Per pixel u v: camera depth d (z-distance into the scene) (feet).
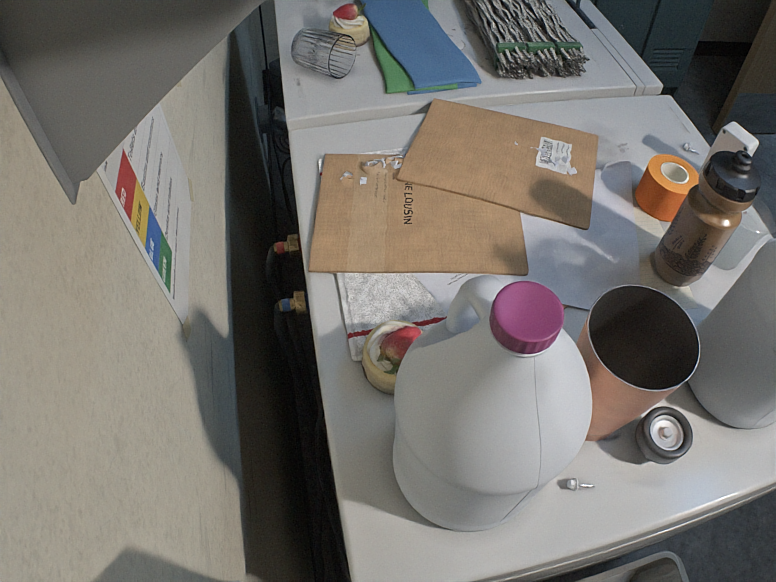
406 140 2.775
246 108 5.038
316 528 3.435
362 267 2.287
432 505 1.542
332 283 2.278
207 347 2.155
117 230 1.340
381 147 2.746
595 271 2.285
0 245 0.776
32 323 0.849
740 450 1.833
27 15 0.756
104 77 0.894
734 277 2.289
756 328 1.558
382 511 1.759
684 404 1.952
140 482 1.199
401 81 3.016
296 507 3.995
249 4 0.850
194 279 2.119
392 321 1.968
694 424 1.903
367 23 3.242
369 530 1.722
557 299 1.053
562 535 1.699
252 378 3.127
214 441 1.987
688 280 2.175
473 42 3.319
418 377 1.264
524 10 3.323
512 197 2.487
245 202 4.062
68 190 1.046
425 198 2.486
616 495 1.768
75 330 1.017
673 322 1.601
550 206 2.471
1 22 0.750
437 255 2.300
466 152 2.663
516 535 1.705
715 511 2.096
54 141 0.974
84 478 0.928
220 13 0.851
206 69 3.017
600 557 2.525
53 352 0.909
